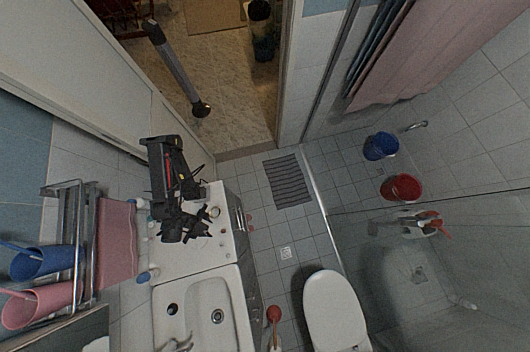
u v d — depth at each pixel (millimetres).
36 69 400
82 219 498
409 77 997
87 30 548
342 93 1259
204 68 2229
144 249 805
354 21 775
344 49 903
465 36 809
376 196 1750
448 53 891
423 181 1542
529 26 818
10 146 443
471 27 771
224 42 2364
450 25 739
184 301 770
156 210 532
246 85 2151
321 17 722
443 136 1294
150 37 1210
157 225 857
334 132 1890
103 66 588
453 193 1325
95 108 535
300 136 1760
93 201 513
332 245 1612
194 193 748
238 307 757
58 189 520
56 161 538
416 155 1545
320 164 1848
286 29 776
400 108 1584
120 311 619
